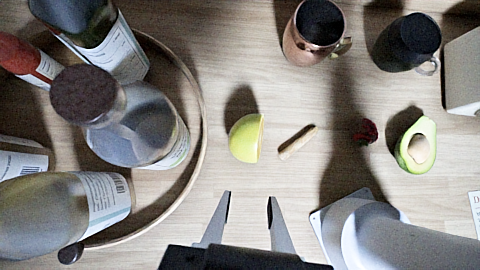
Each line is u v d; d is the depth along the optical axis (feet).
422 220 1.523
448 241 0.802
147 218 1.232
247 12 1.562
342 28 1.309
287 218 1.422
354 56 1.616
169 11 1.499
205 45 1.499
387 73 1.629
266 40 1.553
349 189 1.491
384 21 1.680
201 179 1.391
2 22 1.370
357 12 1.663
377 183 1.519
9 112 1.218
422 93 1.642
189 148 1.206
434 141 1.492
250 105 1.484
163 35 1.475
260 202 1.415
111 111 0.501
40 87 1.156
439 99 1.652
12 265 1.224
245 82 1.499
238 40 1.530
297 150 1.483
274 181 1.441
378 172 1.529
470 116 1.665
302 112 1.519
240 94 1.485
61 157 1.220
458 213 1.560
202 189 1.385
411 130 1.479
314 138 1.507
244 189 1.414
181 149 0.995
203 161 1.294
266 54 1.541
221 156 1.422
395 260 0.932
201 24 1.514
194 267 0.466
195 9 1.522
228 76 1.491
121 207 1.028
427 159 1.452
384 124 1.578
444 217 1.544
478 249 0.704
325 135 1.518
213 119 1.445
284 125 1.494
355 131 1.441
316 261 1.410
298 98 1.528
